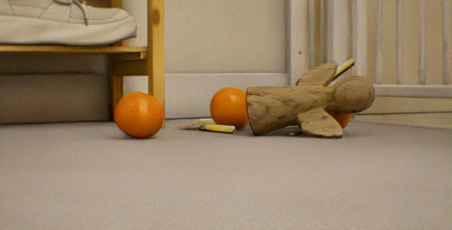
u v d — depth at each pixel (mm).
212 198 598
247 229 476
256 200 587
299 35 1813
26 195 620
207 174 745
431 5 1991
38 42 1350
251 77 1785
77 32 1364
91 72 1650
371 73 1928
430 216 515
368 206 556
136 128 1152
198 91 1735
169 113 1710
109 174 750
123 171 774
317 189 642
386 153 934
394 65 1954
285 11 1827
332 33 1652
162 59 1414
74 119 1628
